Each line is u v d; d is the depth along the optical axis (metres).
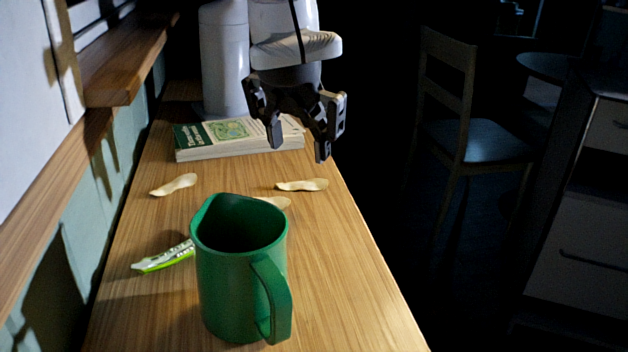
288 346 0.359
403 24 2.932
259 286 0.330
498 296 1.510
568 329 1.231
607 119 0.922
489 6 3.151
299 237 0.497
